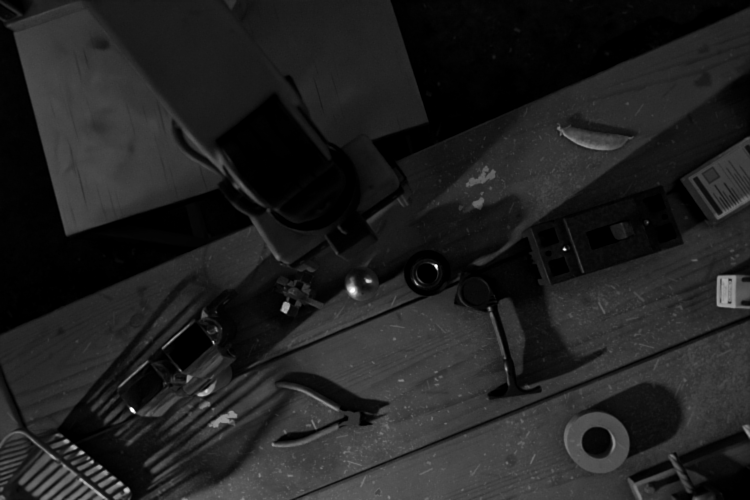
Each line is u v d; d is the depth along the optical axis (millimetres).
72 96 991
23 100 1811
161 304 843
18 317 1774
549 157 802
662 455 767
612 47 1650
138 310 845
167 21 371
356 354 813
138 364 841
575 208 795
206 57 370
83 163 982
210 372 729
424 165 818
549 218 798
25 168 1798
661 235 719
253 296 830
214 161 384
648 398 773
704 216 773
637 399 774
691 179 774
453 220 810
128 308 847
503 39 1681
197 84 370
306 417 814
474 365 797
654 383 773
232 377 829
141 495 830
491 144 810
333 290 820
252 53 368
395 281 813
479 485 787
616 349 780
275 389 821
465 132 815
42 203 1786
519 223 801
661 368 773
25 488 839
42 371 854
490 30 1686
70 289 1763
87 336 850
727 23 789
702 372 768
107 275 1754
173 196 965
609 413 777
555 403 784
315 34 957
